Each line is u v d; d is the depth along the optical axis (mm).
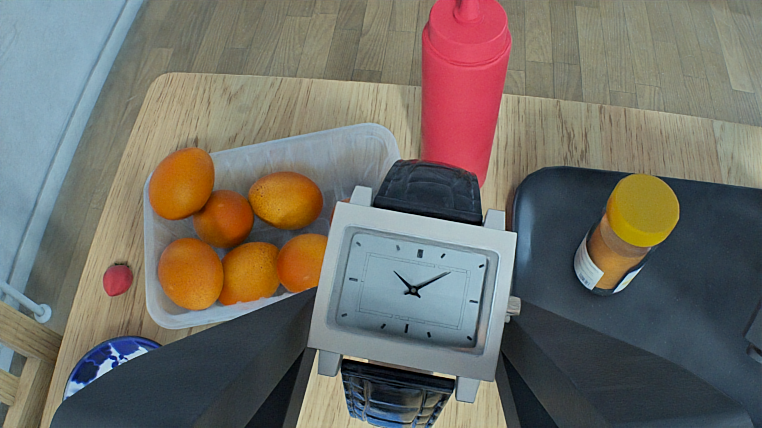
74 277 1269
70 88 1386
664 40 1516
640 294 431
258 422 114
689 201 461
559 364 91
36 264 1287
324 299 117
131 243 474
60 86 1341
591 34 1528
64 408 72
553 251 450
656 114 511
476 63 340
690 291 429
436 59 346
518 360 113
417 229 120
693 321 419
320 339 116
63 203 1358
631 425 70
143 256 468
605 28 1537
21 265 1241
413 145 505
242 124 522
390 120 517
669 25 1541
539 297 434
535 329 109
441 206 126
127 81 1520
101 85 1509
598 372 87
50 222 1336
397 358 115
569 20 1553
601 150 496
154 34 1594
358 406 128
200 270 386
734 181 477
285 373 124
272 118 524
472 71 343
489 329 114
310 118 522
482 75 347
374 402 124
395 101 526
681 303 426
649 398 76
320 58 1518
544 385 97
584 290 435
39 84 1256
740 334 411
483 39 331
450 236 119
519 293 431
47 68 1277
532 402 116
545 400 97
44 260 1291
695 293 428
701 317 420
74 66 1388
